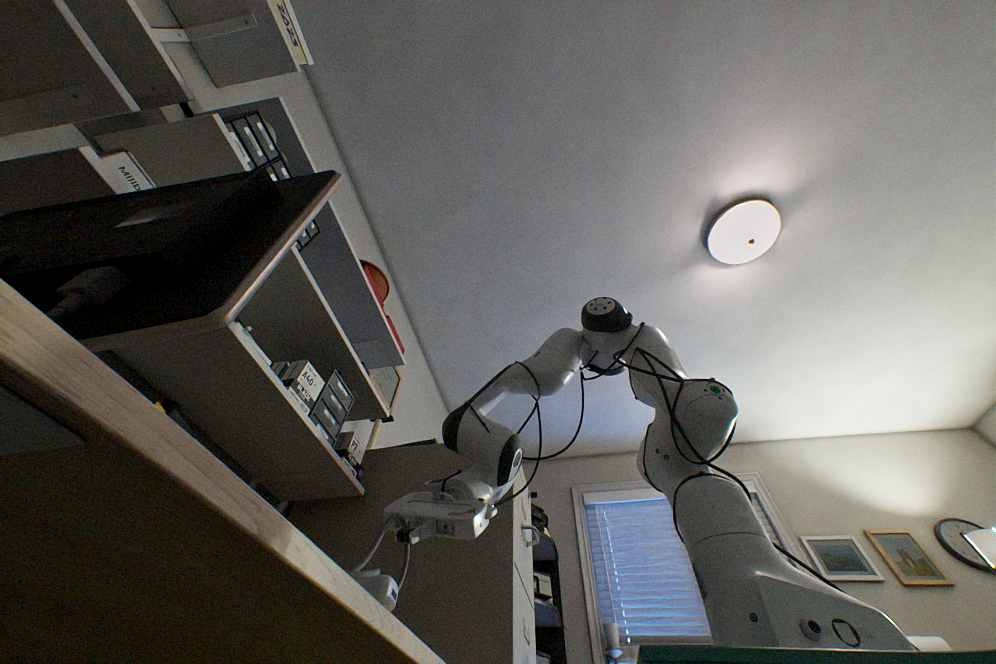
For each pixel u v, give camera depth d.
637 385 0.786
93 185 0.551
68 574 0.320
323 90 1.581
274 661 0.502
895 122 1.615
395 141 1.693
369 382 1.201
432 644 0.807
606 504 2.823
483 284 2.146
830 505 2.553
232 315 0.299
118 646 0.455
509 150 1.705
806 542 2.397
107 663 0.505
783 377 2.542
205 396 0.829
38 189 0.557
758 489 2.694
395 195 1.844
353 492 1.071
